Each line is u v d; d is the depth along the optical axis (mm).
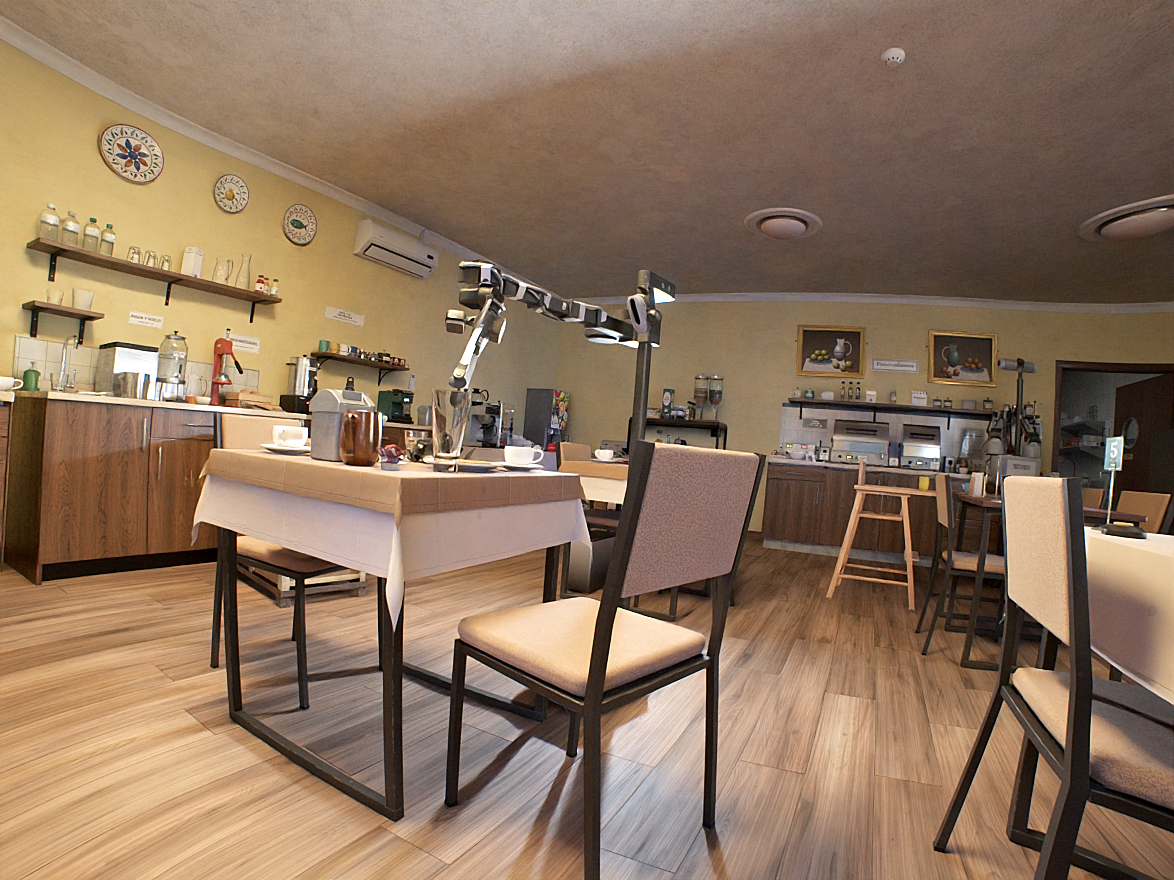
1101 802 613
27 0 2103
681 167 3433
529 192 4024
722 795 1267
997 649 2364
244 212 3351
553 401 6504
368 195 4126
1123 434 4901
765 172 3340
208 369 3281
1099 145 2351
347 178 3799
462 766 1327
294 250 3770
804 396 5751
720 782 1329
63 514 2108
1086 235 3204
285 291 3756
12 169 2257
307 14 2029
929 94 2208
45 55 2326
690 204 3997
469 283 1334
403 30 2167
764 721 1696
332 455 1241
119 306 2708
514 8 2028
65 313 2383
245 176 3302
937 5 1726
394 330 4775
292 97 2672
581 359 7118
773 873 964
